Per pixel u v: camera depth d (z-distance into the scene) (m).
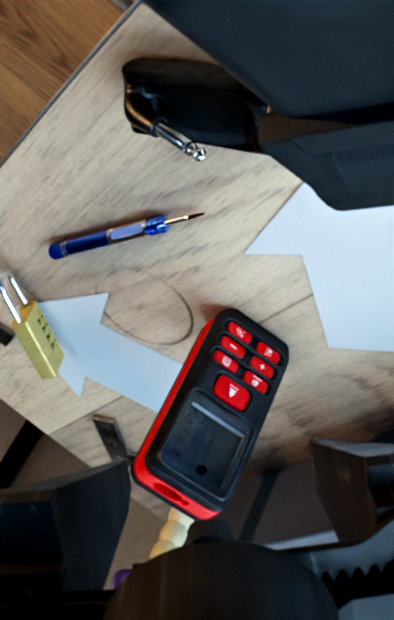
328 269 0.418
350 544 0.186
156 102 0.357
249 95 0.329
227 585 0.158
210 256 0.448
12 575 0.198
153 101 0.355
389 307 0.420
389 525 0.184
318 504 0.502
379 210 0.377
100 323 0.533
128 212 0.448
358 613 0.183
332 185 0.196
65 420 0.650
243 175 0.397
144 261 0.472
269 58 0.149
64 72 1.243
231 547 0.173
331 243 0.404
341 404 0.496
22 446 1.790
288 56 0.147
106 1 1.116
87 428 0.645
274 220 0.409
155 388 0.562
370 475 0.195
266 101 0.169
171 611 0.153
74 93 0.401
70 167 0.440
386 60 0.144
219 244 0.438
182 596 0.157
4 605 0.197
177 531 0.511
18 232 0.499
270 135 0.176
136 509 1.047
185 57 0.360
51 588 0.198
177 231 0.444
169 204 0.431
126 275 0.488
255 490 0.580
